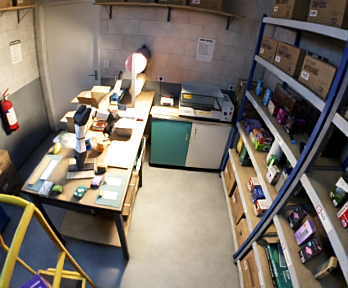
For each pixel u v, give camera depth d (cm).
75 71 258.1
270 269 115.6
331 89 76.3
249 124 198.7
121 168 140.3
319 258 87.1
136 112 204.3
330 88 82.5
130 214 182.9
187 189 242.9
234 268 161.4
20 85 210.8
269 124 142.0
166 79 258.7
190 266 161.7
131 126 174.2
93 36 231.0
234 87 262.2
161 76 255.5
